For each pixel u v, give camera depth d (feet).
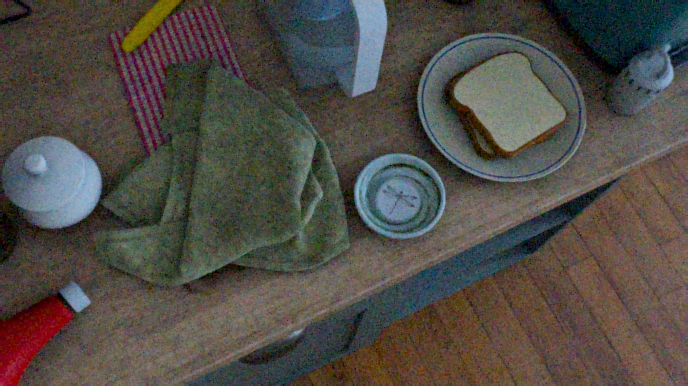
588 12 2.438
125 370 2.107
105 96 2.437
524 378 4.955
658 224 5.433
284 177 2.185
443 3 2.649
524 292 5.183
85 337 2.136
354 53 2.050
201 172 2.250
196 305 2.188
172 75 2.433
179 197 2.227
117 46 2.498
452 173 2.395
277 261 2.231
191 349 2.139
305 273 2.242
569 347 5.051
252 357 2.459
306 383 4.869
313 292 2.221
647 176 5.578
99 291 2.189
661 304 5.201
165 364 2.119
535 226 4.102
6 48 2.486
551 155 2.391
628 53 2.403
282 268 2.213
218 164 2.268
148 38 2.516
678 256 5.345
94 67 2.476
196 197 2.219
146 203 2.257
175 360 2.124
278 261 2.231
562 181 2.404
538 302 5.160
